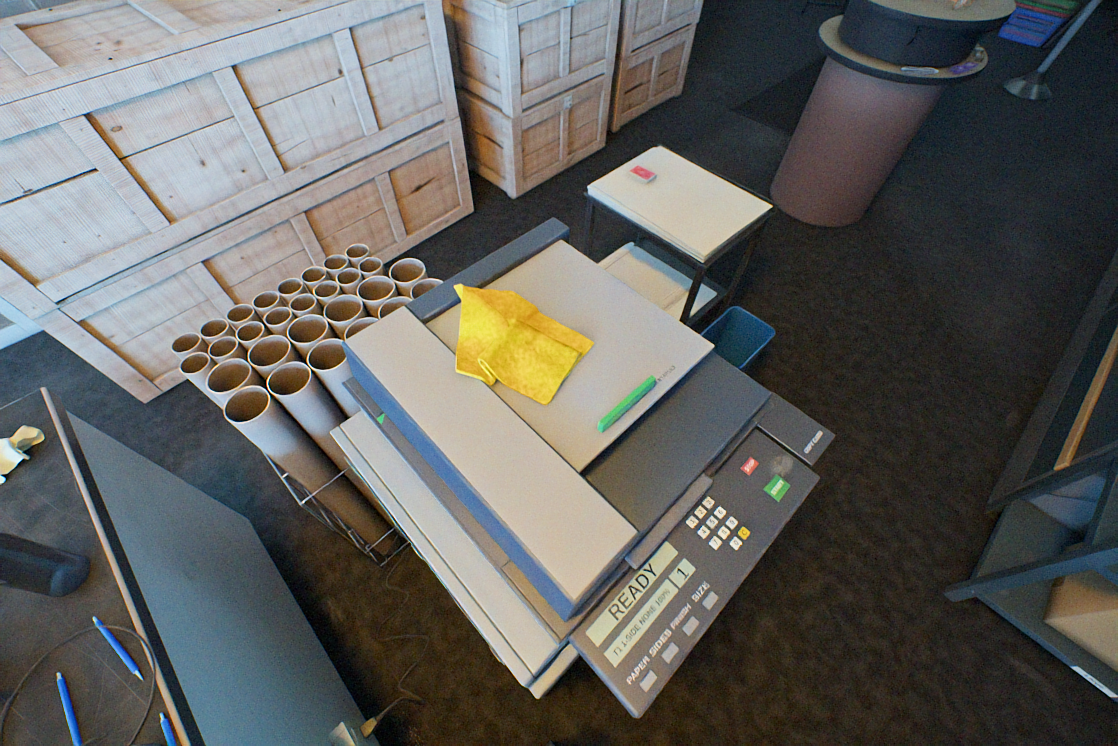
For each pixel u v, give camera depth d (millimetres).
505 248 904
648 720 1375
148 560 879
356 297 1020
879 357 2159
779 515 714
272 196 1833
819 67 3888
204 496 1377
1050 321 2300
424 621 1516
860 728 1371
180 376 1993
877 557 1648
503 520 603
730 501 726
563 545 584
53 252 1460
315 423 964
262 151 1717
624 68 2955
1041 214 2791
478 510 650
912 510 1747
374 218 2269
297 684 1072
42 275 1471
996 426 1957
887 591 1585
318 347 949
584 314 827
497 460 648
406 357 748
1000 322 2292
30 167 1321
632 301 846
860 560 1642
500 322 768
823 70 2330
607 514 607
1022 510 1620
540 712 1383
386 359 745
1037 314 2325
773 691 1420
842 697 1413
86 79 1297
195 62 1441
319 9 1602
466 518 694
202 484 1771
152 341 1847
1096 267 2529
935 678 1444
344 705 1229
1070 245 2631
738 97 3585
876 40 2020
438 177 2409
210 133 1586
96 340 1687
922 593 1583
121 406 1961
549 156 2819
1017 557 1530
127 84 1357
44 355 2108
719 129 3309
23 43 1377
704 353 780
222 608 1005
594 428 697
